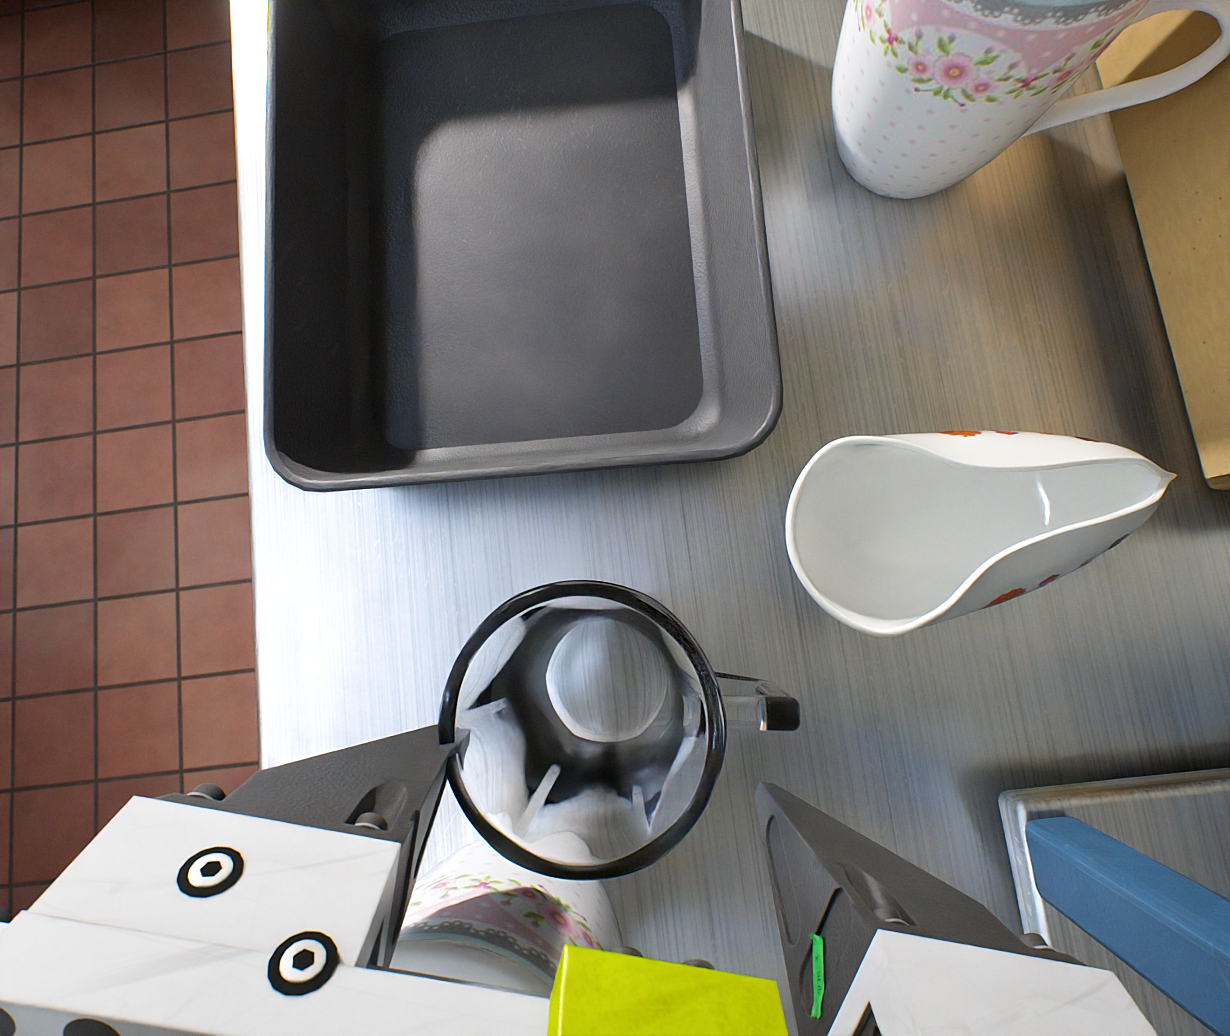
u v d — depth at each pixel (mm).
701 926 238
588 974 81
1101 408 254
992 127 211
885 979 105
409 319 276
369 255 281
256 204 293
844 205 273
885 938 109
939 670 245
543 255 275
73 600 1221
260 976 82
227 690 1176
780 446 261
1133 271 260
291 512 272
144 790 1162
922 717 243
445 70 291
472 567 263
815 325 266
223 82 1355
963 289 264
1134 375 254
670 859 242
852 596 231
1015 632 244
